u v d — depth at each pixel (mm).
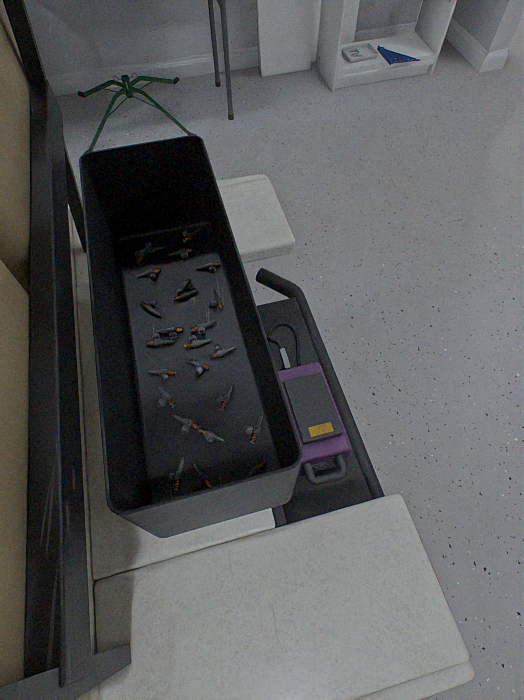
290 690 613
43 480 386
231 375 725
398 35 2604
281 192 1987
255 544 708
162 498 624
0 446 357
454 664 629
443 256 1780
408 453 1363
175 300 795
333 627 650
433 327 1603
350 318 1627
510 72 2475
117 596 672
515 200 1944
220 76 2487
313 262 1770
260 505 576
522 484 1313
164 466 648
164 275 836
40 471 390
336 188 1997
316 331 1222
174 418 686
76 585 369
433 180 2019
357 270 1746
